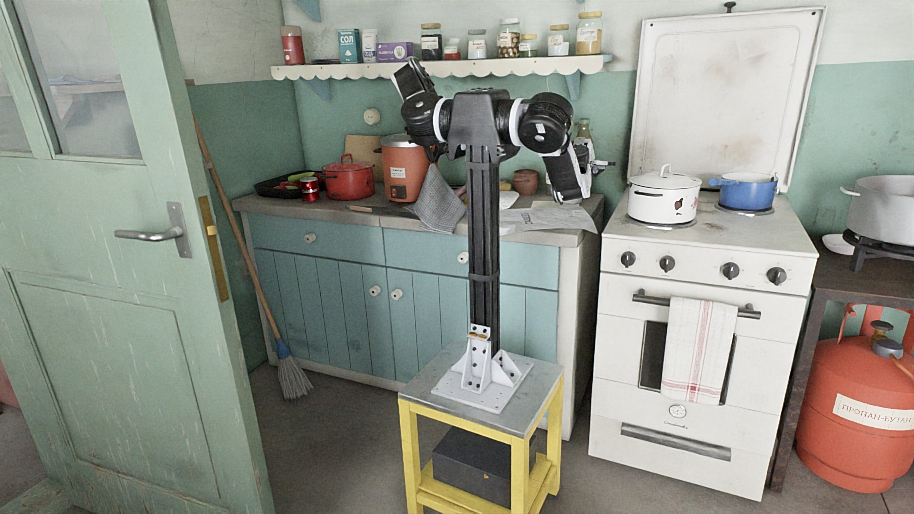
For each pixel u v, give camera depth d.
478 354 1.384
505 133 1.130
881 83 1.559
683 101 1.742
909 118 1.562
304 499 1.664
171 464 1.387
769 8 1.602
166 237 1.019
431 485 1.501
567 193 1.261
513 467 1.272
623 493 1.643
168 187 1.024
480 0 1.935
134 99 0.976
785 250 1.275
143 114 0.980
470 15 1.968
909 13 1.486
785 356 1.354
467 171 1.221
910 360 1.533
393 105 2.230
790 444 1.567
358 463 1.801
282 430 1.977
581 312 1.793
